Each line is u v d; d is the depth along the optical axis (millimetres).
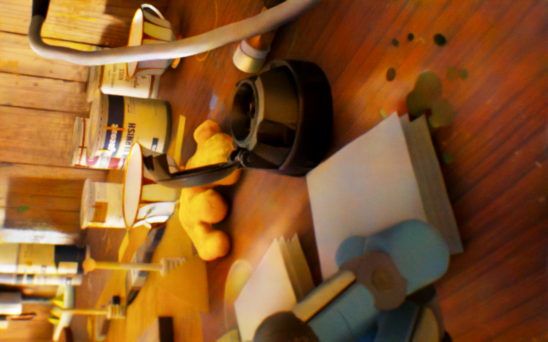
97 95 702
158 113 698
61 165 1112
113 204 849
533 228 196
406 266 134
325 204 296
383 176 253
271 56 436
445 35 253
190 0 698
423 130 254
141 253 699
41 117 994
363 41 317
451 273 229
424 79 263
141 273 700
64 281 1277
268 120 332
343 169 285
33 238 1325
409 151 246
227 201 481
